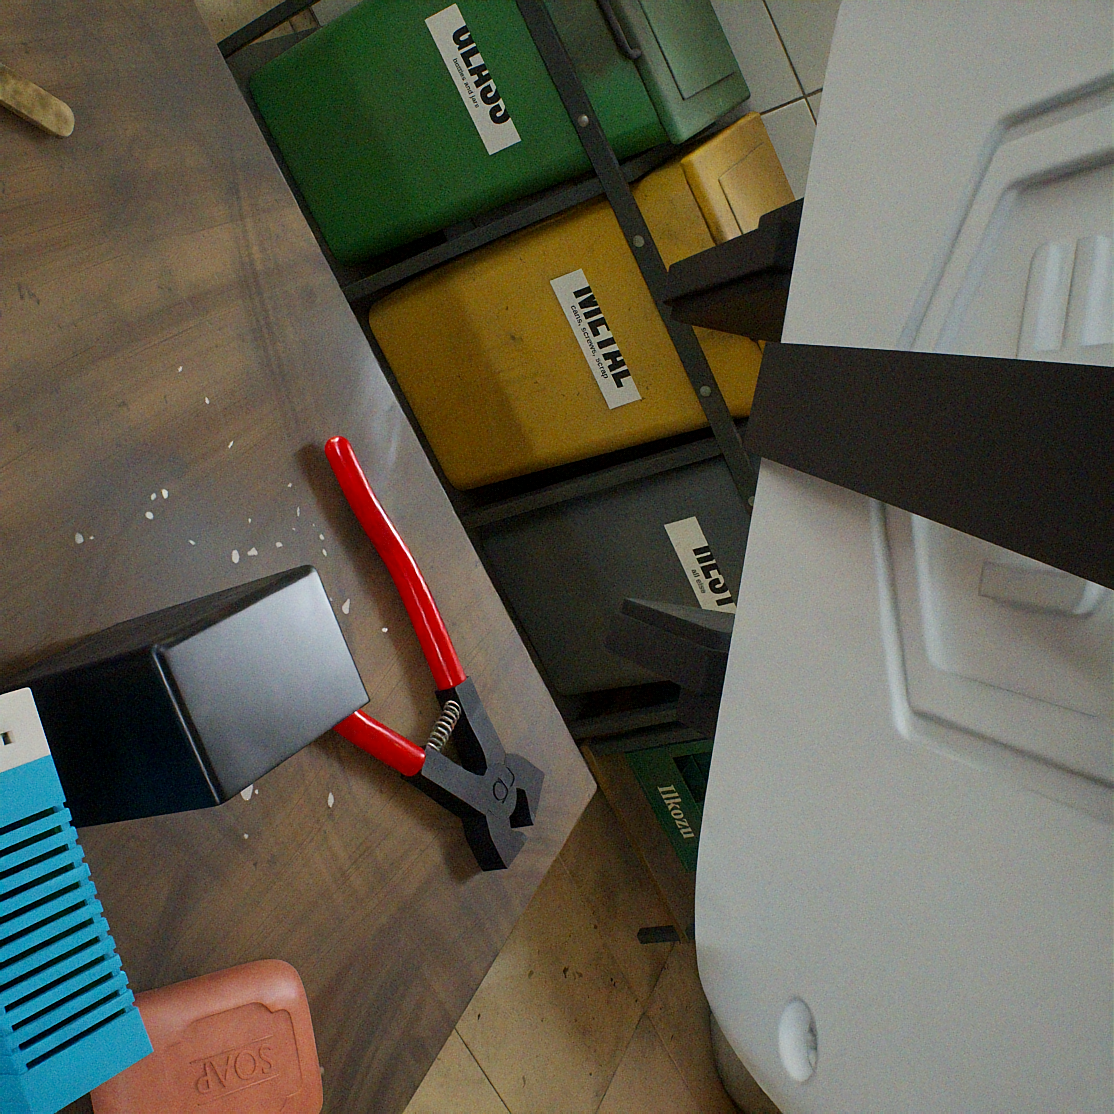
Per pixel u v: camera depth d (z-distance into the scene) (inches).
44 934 12.00
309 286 23.29
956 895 2.69
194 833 18.38
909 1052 2.80
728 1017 3.74
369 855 21.35
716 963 3.86
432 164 69.46
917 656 2.97
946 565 2.97
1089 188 2.60
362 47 67.54
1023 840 2.49
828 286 3.73
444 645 23.41
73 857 12.50
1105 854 2.24
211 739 13.89
